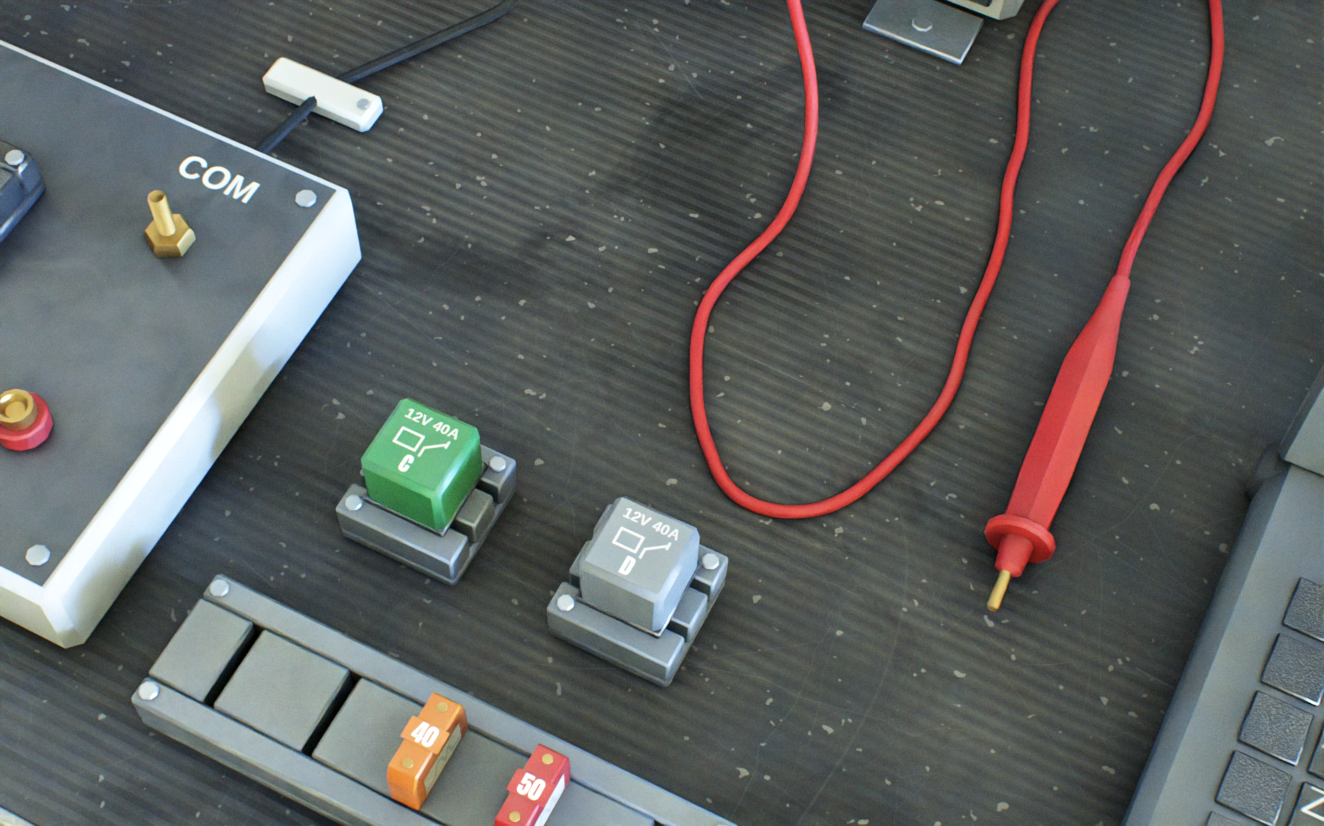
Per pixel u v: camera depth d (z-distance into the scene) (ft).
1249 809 1.853
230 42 2.422
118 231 2.115
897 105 2.393
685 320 2.230
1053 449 2.084
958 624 2.046
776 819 1.936
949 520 2.108
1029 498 2.056
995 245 2.277
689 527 1.934
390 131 2.357
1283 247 2.298
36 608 1.924
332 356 2.196
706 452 2.129
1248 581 1.980
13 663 2.003
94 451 1.979
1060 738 1.985
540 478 2.123
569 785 1.883
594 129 2.365
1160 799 1.862
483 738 1.905
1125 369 2.208
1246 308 2.253
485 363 2.195
